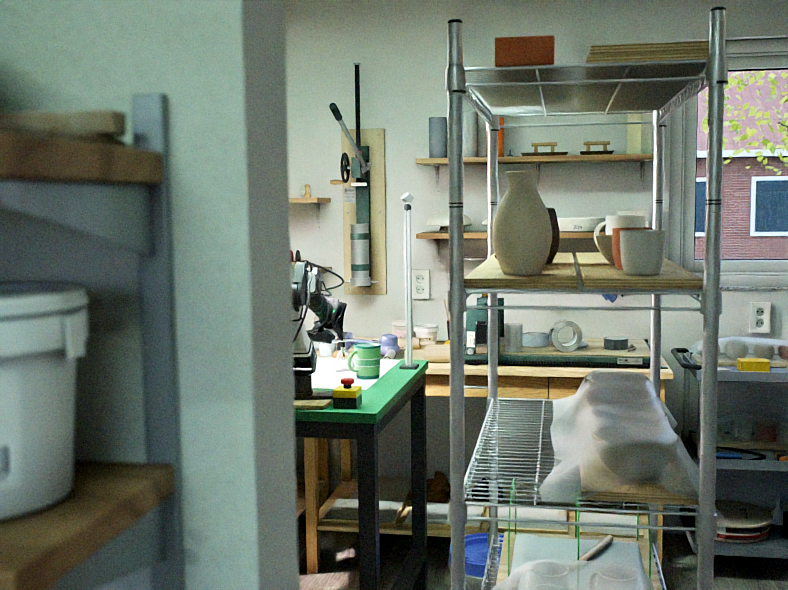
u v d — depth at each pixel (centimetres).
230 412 65.6
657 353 239.4
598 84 180.0
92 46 64.6
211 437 66.0
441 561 382.2
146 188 62.9
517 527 359.2
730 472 405.1
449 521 163.2
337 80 418.2
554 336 356.3
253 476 65.7
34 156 47.6
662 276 161.2
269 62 68.4
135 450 67.2
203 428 66.0
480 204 412.5
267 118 68.0
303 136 423.7
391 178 418.4
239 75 62.9
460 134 156.1
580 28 397.2
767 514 374.9
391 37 412.0
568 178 404.6
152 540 64.1
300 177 425.9
